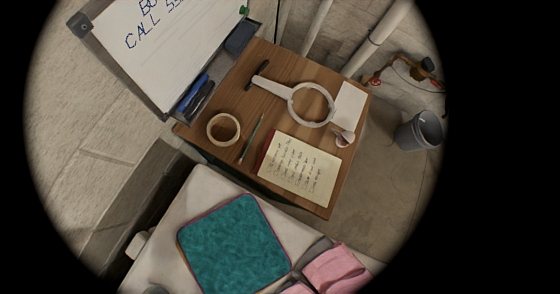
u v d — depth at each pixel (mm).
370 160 1249
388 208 1123
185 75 454
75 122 253
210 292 311
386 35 928
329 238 334
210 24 440
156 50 324
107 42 231
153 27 291
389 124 1348
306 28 1289
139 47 286
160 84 383
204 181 396
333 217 1118
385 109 1395
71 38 194
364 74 1334
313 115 560
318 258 327
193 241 347
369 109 1395
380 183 1188
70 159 275
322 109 567
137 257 344
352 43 1186
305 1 1123
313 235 356
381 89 1352
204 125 549
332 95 585
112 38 235
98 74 255
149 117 425
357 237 1066
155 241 351
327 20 1151
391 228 1072
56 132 229
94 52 218
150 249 345
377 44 998
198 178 399
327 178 485
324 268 320
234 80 606
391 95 1338
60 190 271
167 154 615
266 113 562
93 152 318
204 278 322
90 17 190
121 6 222
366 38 1099
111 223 477
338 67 1423
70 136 255
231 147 524
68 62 205
